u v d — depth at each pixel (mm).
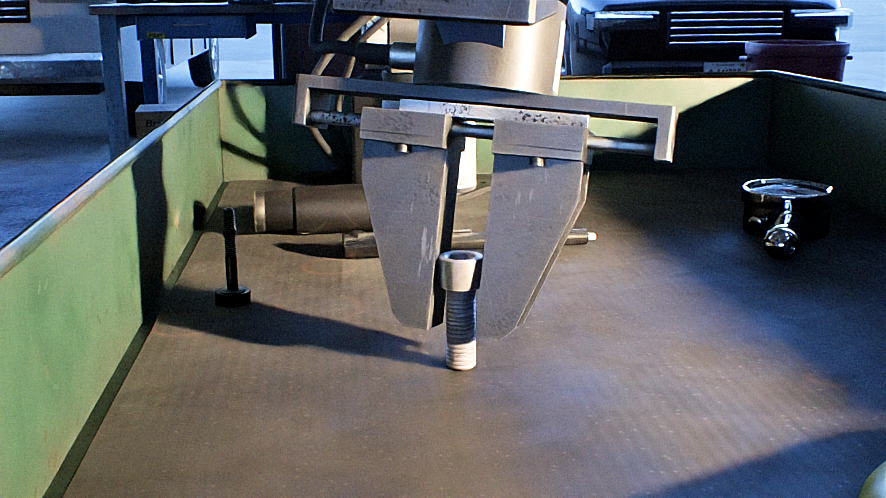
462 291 398
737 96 850
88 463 330
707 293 508
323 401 378
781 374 401
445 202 403
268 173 826
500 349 431
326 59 697
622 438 346
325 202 620
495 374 404
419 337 447
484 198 740
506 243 390
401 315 402
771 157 857
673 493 308
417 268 399
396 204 400
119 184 435
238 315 479
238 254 589
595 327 458
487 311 393
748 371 405
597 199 734
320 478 319
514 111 388
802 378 397
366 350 431
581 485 313
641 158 855
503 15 308
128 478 320
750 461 328
